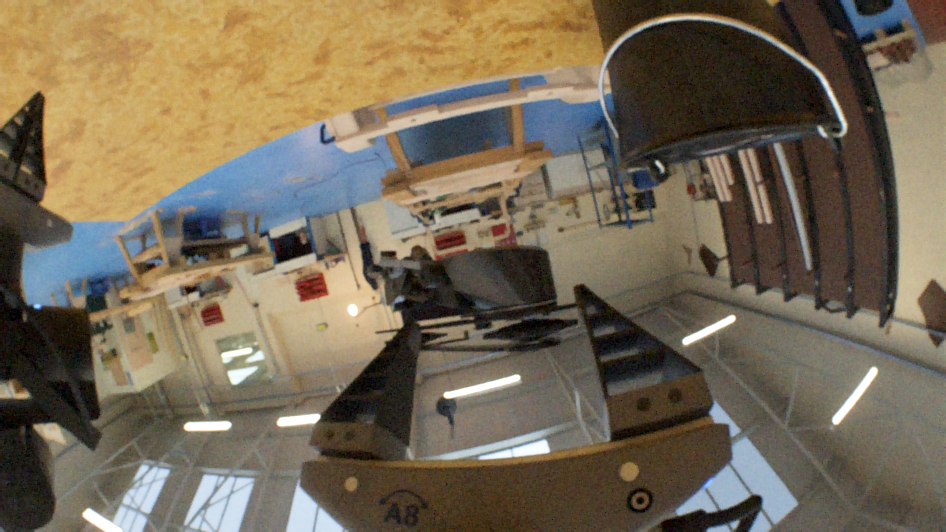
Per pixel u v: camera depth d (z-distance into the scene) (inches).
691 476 2.39
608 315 4.84
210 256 166.74
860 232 31.22
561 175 230.55
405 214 221.77
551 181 230.71
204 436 229.34
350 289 253.72
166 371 211.23
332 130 46.33
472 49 18.03
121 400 226.28
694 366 3.36
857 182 29.28
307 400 273.79
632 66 10.20
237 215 141.17
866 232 29.56
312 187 144.61
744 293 181.90
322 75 16.09
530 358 271.56
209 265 107.77
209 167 21.50
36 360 2.19
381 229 249.73
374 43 14.63
